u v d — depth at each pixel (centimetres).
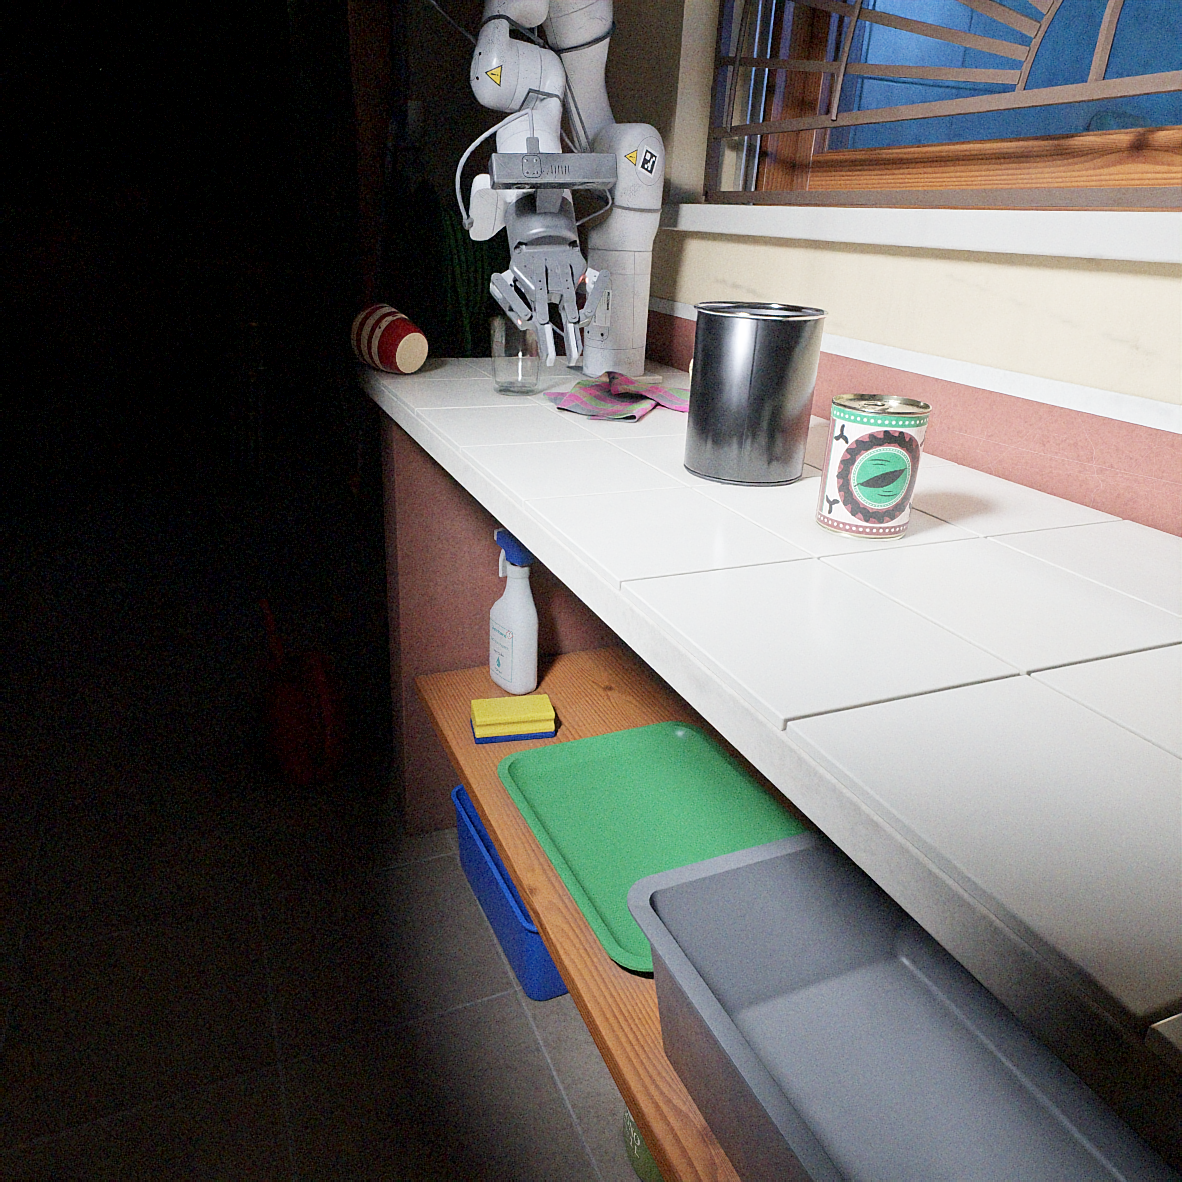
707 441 85.7
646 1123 81.7
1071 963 31.9
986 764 43.0
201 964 137.8
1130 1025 30.1
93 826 166.3
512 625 145.2
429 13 254.1
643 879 84.9
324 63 402.4
